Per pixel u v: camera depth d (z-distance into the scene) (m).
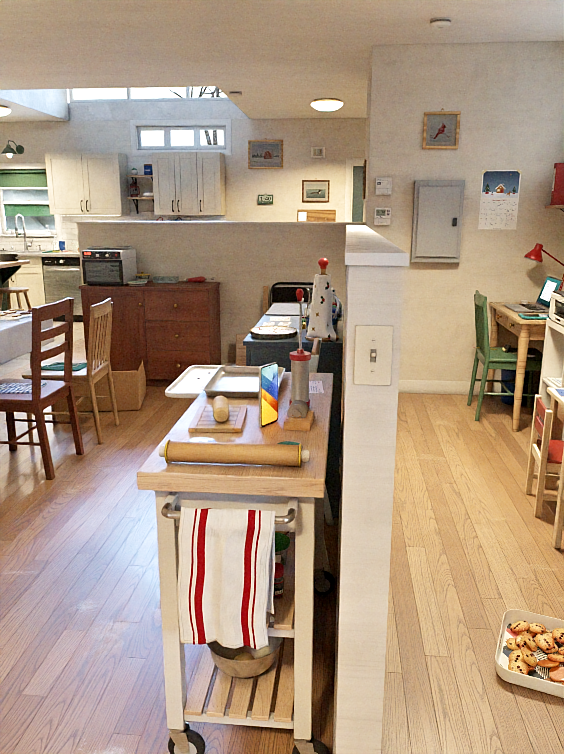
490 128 4.622
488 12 3.822
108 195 8.227
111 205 8.255
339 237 5.334
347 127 8.059
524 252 4.812
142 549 2.750
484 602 2.380
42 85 6.040
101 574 2.559
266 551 1.361
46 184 8.650
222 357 5.691
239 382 2.150
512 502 3.206
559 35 4.311
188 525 1.363
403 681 1.977
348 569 1.306
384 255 1.137
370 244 1.457
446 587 2.475
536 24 4.061
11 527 2.940
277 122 8.125
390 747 1.733
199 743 1.655
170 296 5.110
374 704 1.381
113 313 5.199
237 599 1.394
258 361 2.883
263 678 1.735
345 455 1.246
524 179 4.685
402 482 3.441
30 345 4.035
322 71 5.419
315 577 2.393
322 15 3.887
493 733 1.780
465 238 4.828
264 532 1.349
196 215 8.509
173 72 5.470
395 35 4.319
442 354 5.063
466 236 4.824
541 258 4.604
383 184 4.754
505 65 4.512
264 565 1.369
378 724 1.393
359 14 3.866
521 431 4.255
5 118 8.158
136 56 4.914
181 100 8.196
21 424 4.371
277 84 5.969
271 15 3.889
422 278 4.932
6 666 2.039
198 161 8.006
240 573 1.380
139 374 4.694
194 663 2.054
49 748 1.727
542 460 2.974
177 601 1.422
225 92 6.370
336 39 4.422
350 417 1.226
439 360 5.077
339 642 1.351
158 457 1.491
